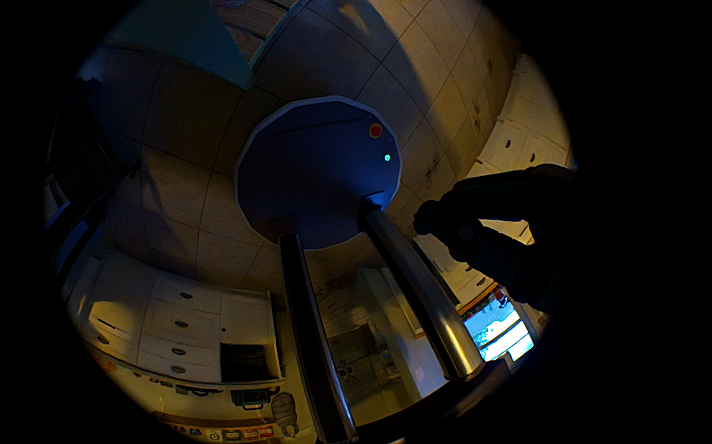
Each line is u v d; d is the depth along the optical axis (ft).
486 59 1.273
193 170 1.932
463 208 0.178
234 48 0.482
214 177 2.089
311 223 1.907
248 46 0.805
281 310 5.671
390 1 0.870
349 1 0.927
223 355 2.856
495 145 2.515
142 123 1.266
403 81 1.766
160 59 0.879
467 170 3.410
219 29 0.274
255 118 1.778
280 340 4.465
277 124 1.176
